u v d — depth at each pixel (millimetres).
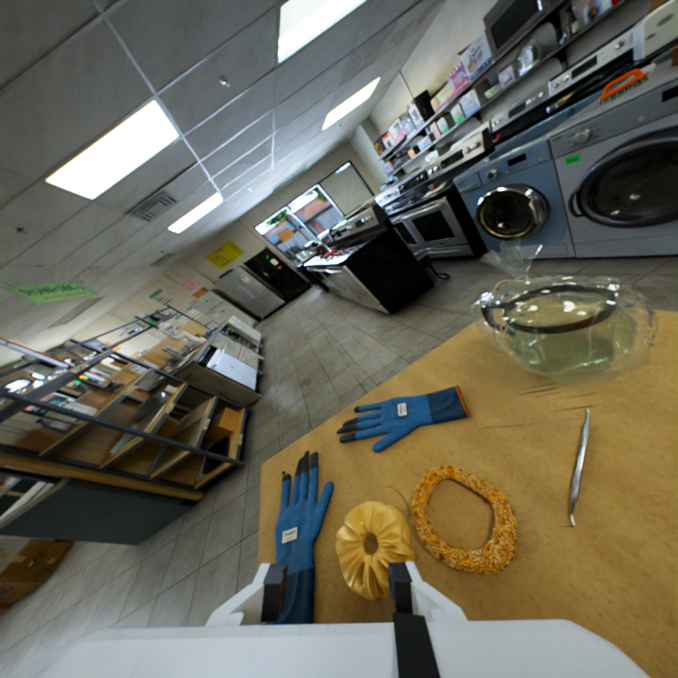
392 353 1963
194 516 1712
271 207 6260
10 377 5020
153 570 1517
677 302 1057
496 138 3117
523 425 317
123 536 1728
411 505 302
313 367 2577
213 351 2776
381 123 5230
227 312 6452
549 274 1668
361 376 1947
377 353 2089
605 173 1129
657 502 210
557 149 1195
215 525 1529
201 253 6295
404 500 325
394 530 282
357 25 2383
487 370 416
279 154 4066
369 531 302
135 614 1329
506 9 2484
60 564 2224
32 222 2049
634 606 179
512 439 311
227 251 6438
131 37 1320
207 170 3074
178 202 3352
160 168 2475
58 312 4231
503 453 304
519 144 1431
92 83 1400
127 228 3126
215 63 1782
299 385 2424
